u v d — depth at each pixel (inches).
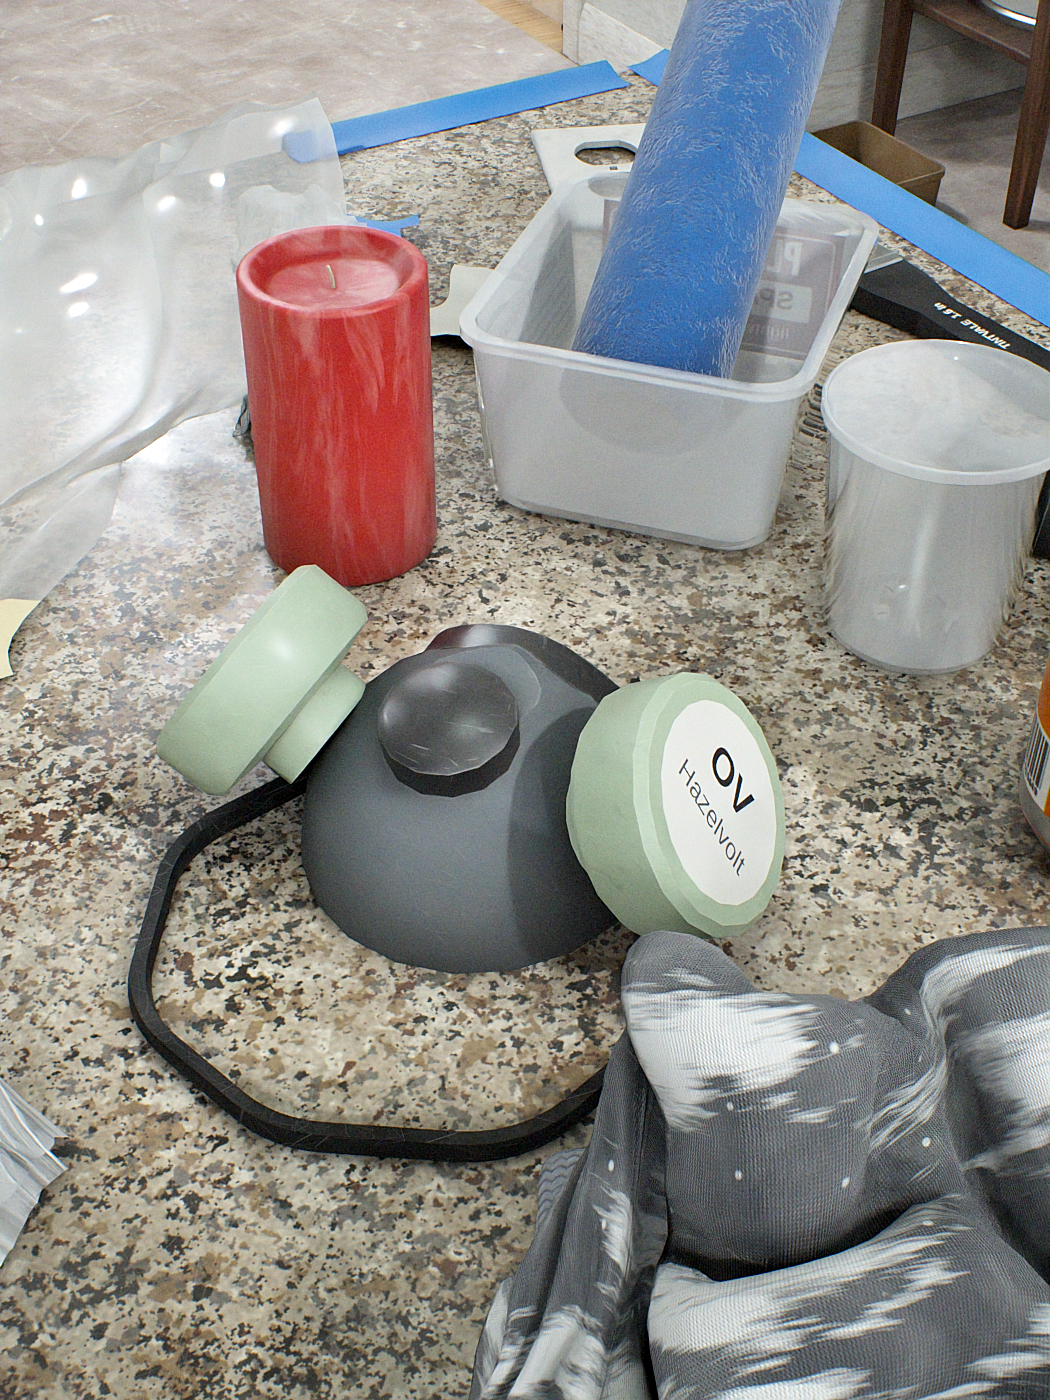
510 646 23.09
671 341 27.16
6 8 143.35
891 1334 14.22
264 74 133.83
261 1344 18.50
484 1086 20.92
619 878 20.47
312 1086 20.91
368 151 39.56
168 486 29.96
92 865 23.52
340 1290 18.97
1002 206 118.31
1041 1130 15.86
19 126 126.83
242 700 21.78
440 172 38.80
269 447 26.80
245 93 131.24
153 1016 21.24
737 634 27.13
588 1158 16.20
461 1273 19.12
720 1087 15.16
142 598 27.72
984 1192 16.40
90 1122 20.53
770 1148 15.01
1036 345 32.53
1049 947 16.29
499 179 38.56
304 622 22.08
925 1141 15.99
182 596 27.76
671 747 20.64
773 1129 15.00
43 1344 18.49
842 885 23.31
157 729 25.49
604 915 22.54
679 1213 15.89
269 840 23.87
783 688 26.21
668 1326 14.86
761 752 22.14
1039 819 23.22
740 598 27.78
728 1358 14.33
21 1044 21.35
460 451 30.78
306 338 25.20
